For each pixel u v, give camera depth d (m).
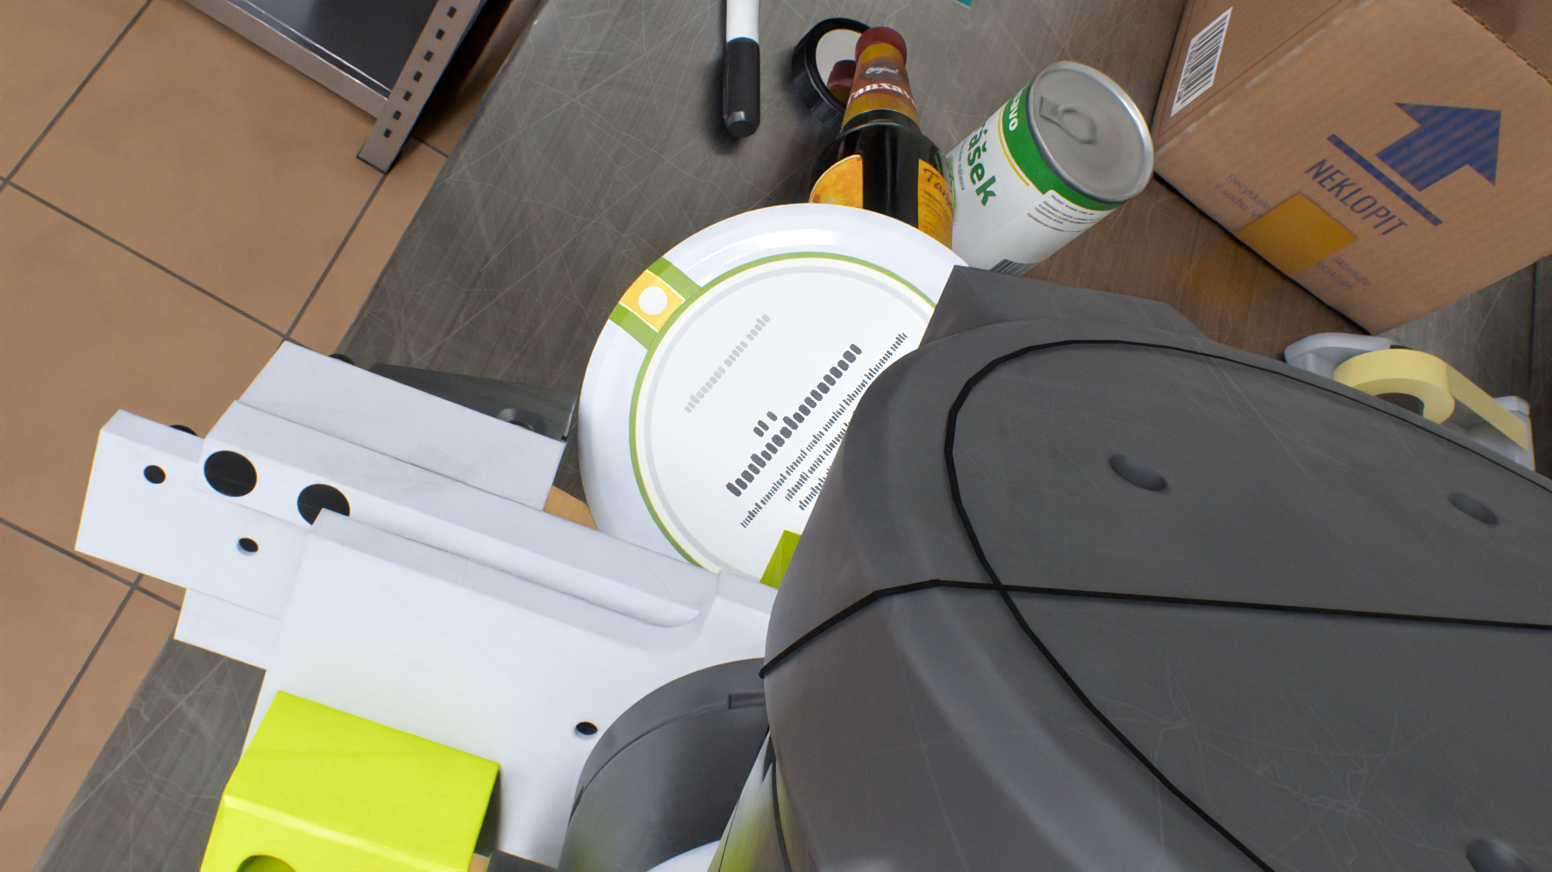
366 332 0.626
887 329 0.278
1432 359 0.857
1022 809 0.051
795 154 0.776
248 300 1.559
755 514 0.273
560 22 0.733
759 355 0.278
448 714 0.191
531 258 0.677
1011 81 0.877
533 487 0.207
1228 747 0.055
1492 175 0.825
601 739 0.191
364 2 1.612
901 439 0.067
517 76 0.709
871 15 0.840
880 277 0.280
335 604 0.184
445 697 0.190
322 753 0.184
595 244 0.696
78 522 1.402
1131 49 0.942
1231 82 0.851
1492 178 0.827
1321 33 0.791
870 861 0.057
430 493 0.195
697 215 0.731
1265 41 0.841
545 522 0.199
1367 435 0.089
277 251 1.593
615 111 0.729
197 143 1.593
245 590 0.208
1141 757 0.052
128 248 1.517
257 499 0.190
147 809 0.523
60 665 1.352
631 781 0.174
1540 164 0.809
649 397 0.278
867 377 0.276
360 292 1.623
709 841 0.158
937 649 0.055
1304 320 0.930
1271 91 0.831
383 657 0.188
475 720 0.192
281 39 1.558
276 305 1.572
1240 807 0.052
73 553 1.391
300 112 1.665
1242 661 0.061
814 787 0.061
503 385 0.261
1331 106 0.826
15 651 1.339
